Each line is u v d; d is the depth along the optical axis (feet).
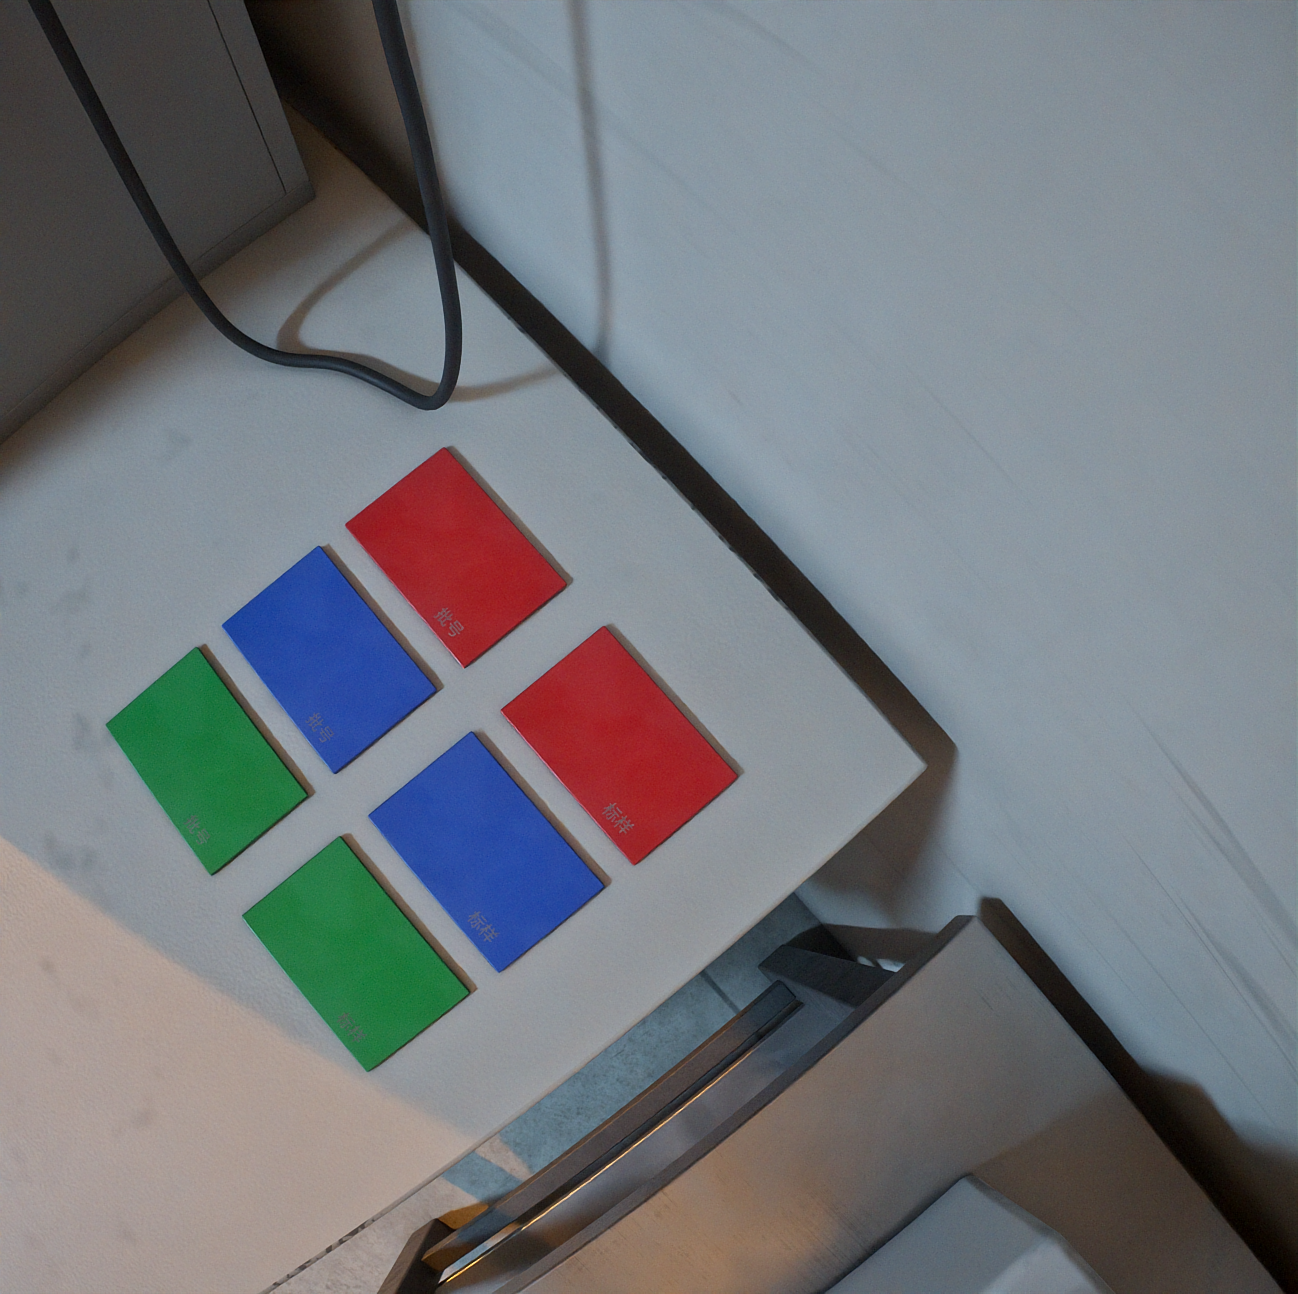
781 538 1.684
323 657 1.632
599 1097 3.921
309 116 2.131
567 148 1.308
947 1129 1.819
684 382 1.566
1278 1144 1.459
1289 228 0.531
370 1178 1.456
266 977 1.529
